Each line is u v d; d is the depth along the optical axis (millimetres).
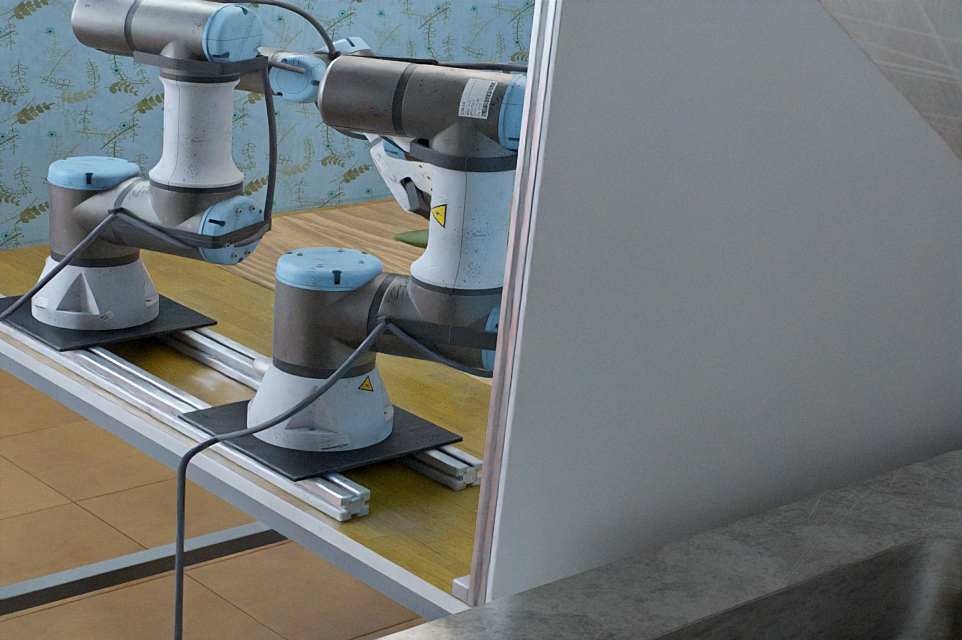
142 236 1775
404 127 1429
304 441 1564
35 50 2104
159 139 2267
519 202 1208
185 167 1732
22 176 2166
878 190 1433
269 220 1812
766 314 1411
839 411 1540
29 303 1909
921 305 1548
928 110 459
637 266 1286
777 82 1295
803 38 1291
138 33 1688
